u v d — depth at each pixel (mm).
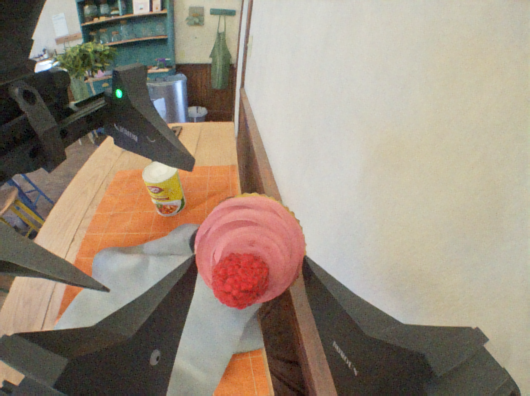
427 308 86
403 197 113
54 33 1031
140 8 1200
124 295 217
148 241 321
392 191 123
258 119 636
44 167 66
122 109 89
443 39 61
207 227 84
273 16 381
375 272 139
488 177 56
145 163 487
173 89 1508
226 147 601
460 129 68
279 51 358
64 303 190
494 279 50
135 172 452
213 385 179
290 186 347
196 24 1651
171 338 59
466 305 62
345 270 183
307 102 252
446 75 67
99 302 215
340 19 145
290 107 321
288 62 311
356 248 166
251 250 63
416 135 97
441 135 80
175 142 96
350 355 50
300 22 237
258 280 54
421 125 92
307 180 273
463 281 66
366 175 151
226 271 53
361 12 115
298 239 94
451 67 63
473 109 58
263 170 475
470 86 56
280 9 322
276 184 439
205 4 1501
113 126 100
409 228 108
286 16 293
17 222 911
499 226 51
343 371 52
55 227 279
